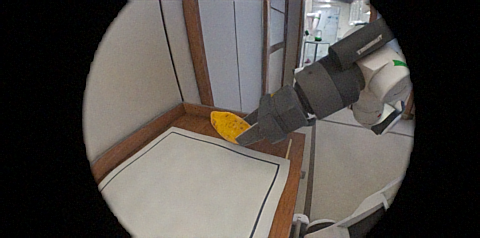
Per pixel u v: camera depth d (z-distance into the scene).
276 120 0.223
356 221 0.371
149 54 0.406
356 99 0.198
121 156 0.356
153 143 0.416
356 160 1.392
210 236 0.216
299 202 1.086
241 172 0.325
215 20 0.656
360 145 1.570
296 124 0.223
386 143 1.556
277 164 0.340
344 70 0.180
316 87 0.197
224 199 0.272
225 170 0.331
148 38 0.390
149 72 0.419
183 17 0.488
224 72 0.818
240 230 0.224
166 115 0.484
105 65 0.298
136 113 0.403
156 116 0.471
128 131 0.387
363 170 1.281
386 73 0.159
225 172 0.326
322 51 6.458
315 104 0.202
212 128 0.474
